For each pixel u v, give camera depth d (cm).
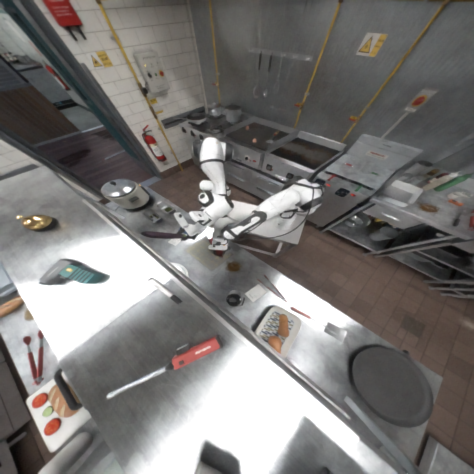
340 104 130.1
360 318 152.0
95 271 40.6
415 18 83.4
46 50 133.2
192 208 228.4
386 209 121.4
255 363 31.1
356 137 142.0
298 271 177.2
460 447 109.5
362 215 182.9
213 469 23.5
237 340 33.1
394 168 138.9
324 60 115.4
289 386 29.2
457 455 107.7
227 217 71.8
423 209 114.5
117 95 151.8
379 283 169.4
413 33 87.1
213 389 29.1
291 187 59.2
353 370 67.1
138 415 27.4
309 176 143.9
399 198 120.0
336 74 117.4
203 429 26.5
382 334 144.9
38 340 74.2
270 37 122.6
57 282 39.1
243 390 29.0
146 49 141.8
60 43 113.0
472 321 149.8
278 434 26.2
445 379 128.2
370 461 24.6
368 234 180.4
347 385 65.0
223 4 123.4
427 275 173.5
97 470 38.7
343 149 156.6
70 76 140.5
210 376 30.1
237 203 137.6
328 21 100.6
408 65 96.2
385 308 156.4
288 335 69.6
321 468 24.3
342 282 170.3
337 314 78.9
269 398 28.4
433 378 65.9
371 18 90.9
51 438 57.4
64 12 103.5
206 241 101.5
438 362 133.9
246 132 176.0
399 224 125.1
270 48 127.9
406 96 106.3
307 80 130.3
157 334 33.8
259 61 136.0
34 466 106.8
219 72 168.2
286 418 27.1
